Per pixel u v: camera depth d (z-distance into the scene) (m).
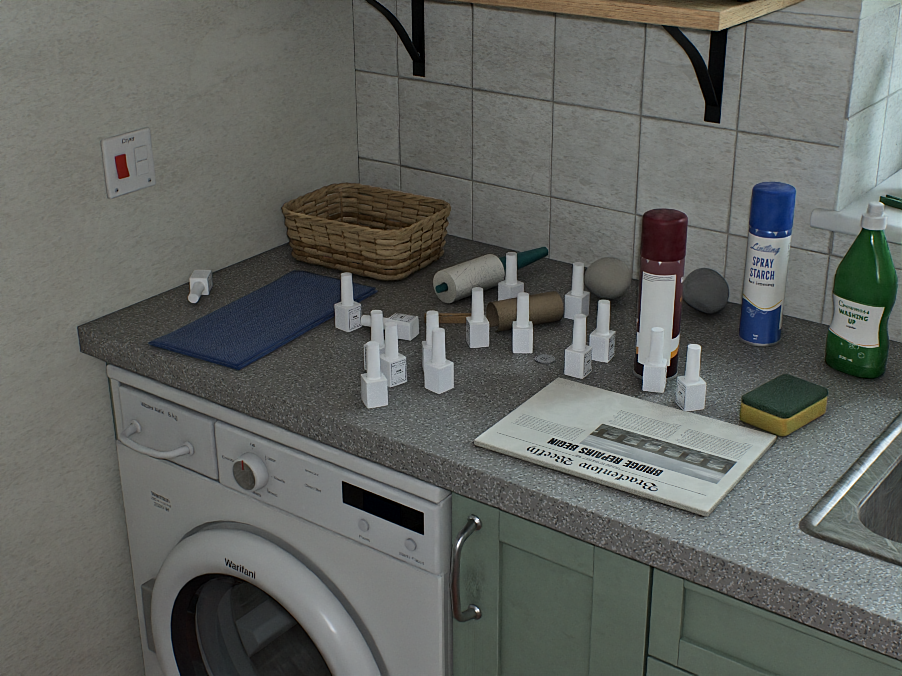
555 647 1.532
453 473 1.469
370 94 2.176
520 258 1.970
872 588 1.233
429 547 1.562
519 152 2.031
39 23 1.663
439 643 1.617
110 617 2.023
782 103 1.743
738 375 1.663
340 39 2.132
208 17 1.890
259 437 1.698
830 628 1.232
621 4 1.546
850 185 1.769
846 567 1.266
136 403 1.836
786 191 1.663
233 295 1.929
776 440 1.503
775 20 1.711
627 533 1.344
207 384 1.690
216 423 1.739
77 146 1.757
